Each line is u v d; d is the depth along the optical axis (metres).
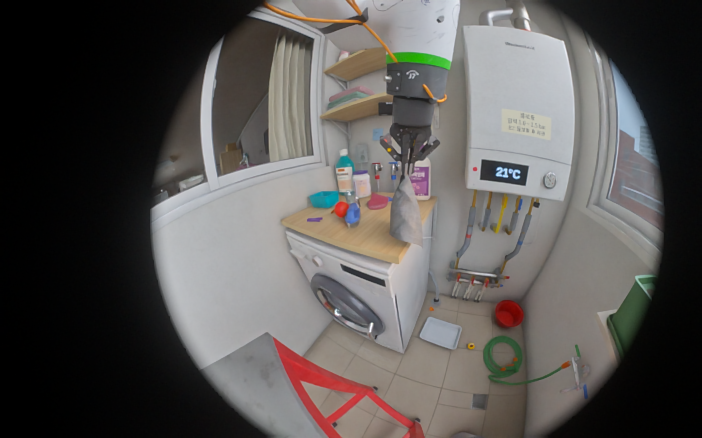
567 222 0.549
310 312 0.727
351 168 0.807
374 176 0.956
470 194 0.777
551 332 0.429
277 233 0.545
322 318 0.823
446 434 0.223
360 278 0.424
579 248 0.422
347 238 0.414
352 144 0.914
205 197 0.221
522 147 0.384
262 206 0.460
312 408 0.063
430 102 0.175
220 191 0.281
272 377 0.068
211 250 0.238
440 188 0.830
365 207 0.658
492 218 0.779
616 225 0.209
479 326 0.850
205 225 0.217
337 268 0.458
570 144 0.290
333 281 0.513
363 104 0.570
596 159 0.299
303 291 0.692
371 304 0.493
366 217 0.553
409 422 0.252
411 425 0.238
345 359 0.650
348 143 0.921
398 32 0.096
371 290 0.433
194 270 0.155
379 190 0.986
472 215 0.715
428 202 0.696
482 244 0.866
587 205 0.394
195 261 0.165
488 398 0.371
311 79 0.525
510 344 0.648
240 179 0.365
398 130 0.238
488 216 0.685
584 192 0.409
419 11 0.068
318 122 0.680
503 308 0.922
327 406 0.334
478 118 0.405
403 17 0.077
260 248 0.459
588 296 0.284
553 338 0.391
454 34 0.100
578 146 0.405
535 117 0.318
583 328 0.237
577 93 0.277
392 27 0.093
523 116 0.336
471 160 0.476
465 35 0.260
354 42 0.126
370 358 0.681
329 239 0.421
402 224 0.324
